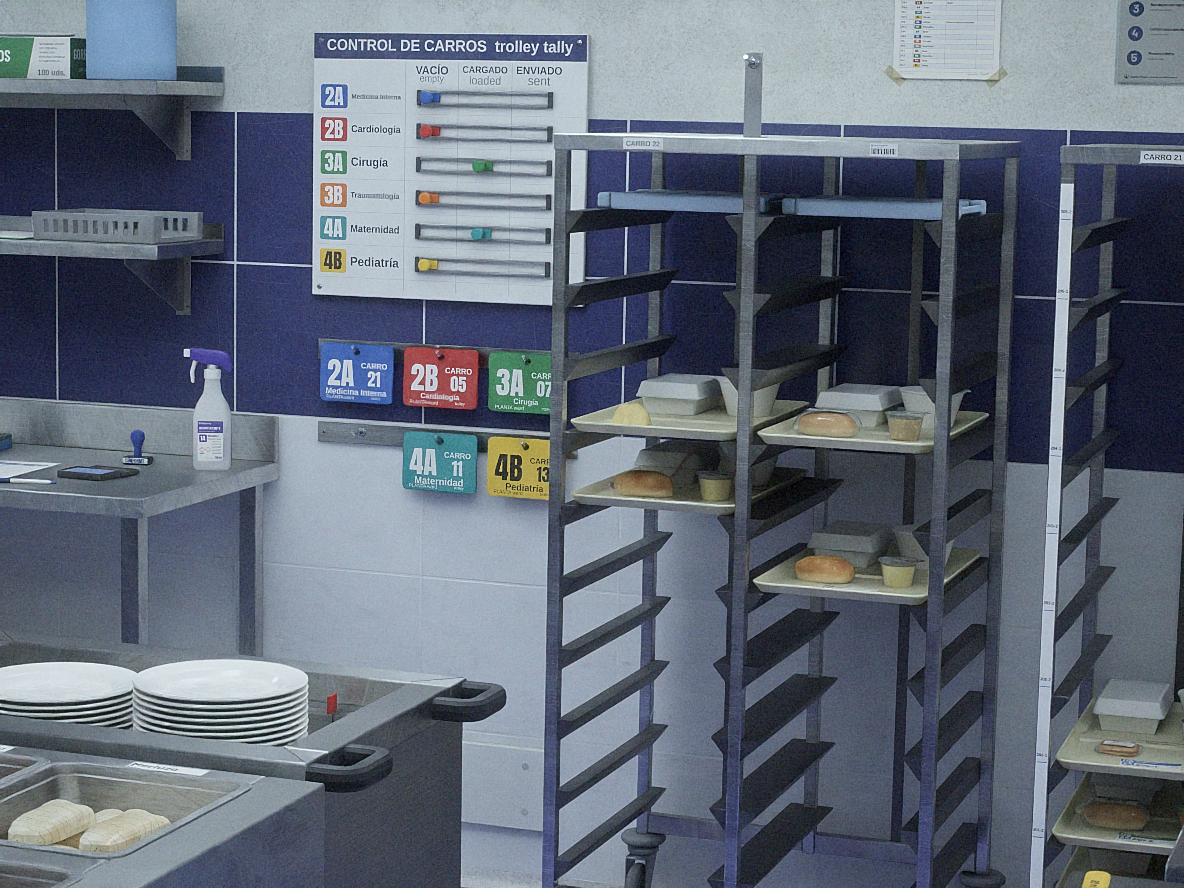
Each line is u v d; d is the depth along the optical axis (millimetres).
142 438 5420
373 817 3210
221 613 5629
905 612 5023
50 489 5063
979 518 4827
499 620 5404
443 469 5364
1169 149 4204
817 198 4596
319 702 3528
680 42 5120
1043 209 4913
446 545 5425
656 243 5101
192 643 5663
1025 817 5066
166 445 5592
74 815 2816
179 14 5491
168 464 5444
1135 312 4876
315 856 2907
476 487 5347
